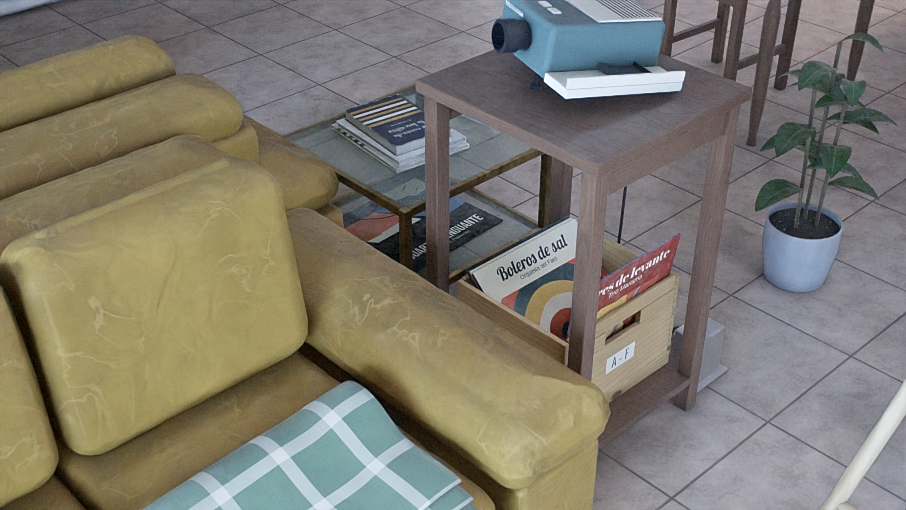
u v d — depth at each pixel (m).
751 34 4.387
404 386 1.991
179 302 1.887
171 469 1.892
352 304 2.130
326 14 4.536
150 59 2.374
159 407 1.914
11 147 2.094
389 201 2.587
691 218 3.296
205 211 1.888
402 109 2.849
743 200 3.379
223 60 4.174
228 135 2.331
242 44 4.292
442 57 4.206
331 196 2.615
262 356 2.034
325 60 4.179
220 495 1.758
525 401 1.902
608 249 2.584
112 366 1.833
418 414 1.974
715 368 2.716
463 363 1.975
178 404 1.940
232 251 1.932
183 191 1.887
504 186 3.441
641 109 2.121
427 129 2.273
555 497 1.985
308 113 3.830
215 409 2.005
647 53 2.187
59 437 1.889
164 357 1.895
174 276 1.869
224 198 1.907
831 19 4.508
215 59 4.180
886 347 2.810
